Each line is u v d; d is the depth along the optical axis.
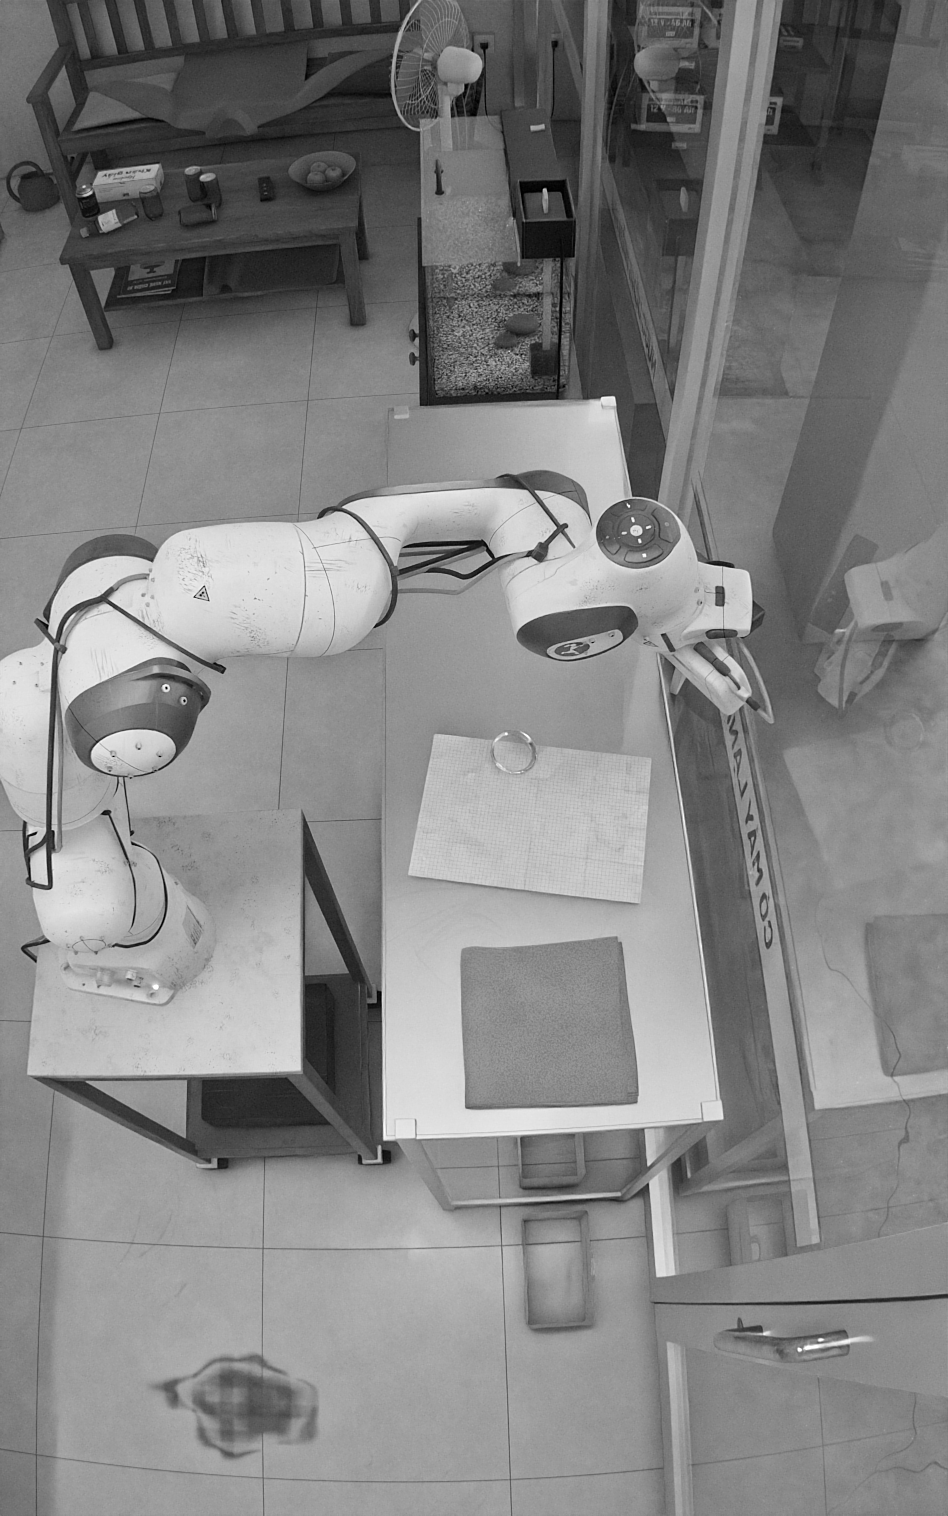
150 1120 1.698
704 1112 1.162
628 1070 1.185
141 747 0.791
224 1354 1.909
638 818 1.364
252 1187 2.098
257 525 0.819
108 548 0.857
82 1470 1.766
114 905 1.029
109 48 3.836
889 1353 0.701
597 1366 1.873
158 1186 2.101
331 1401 1.855
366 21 3.833
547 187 1.973
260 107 3.625
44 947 1.382
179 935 1.288
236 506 3.099
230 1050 1.301
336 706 2.715
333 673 2.769
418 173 4.052
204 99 3.717
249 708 2.724
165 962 1.289
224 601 0.785
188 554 0.781
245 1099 1.893
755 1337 0.910
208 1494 1.747
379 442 3.210
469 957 1.259
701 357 1.323
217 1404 1.852
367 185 4.020
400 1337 1.924
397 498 0.899
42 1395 1.852
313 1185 2.097
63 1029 1.320
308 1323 1.943
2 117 4.055
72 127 3.700
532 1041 1.208
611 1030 1.209
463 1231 2.036
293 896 1.410
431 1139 1.174
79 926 1.010
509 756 1.421
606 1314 1.929
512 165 2.108
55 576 2.997
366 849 2.503
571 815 1.371
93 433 3.312
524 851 1.348
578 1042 1.205
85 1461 1.777
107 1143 2.152
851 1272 0.793
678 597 0.918
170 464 3.211
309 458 3.189
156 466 3.210
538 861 1.340
